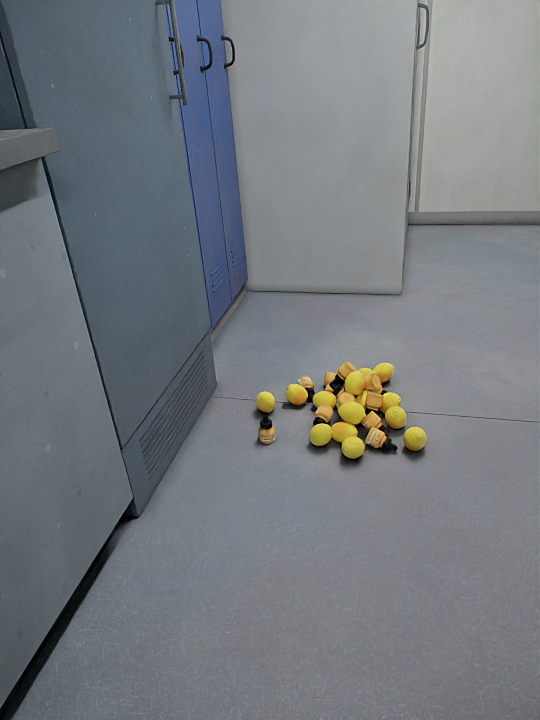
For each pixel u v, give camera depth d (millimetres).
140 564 1231
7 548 866
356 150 2154
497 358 1894
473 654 999
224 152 2100
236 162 2247
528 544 1203
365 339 2084
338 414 1675
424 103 2976
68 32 965
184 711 948
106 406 1131
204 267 1968
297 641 1045
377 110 2064
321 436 1504
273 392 1809
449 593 1111
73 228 1014
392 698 942
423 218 3287
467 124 2981
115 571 1219
